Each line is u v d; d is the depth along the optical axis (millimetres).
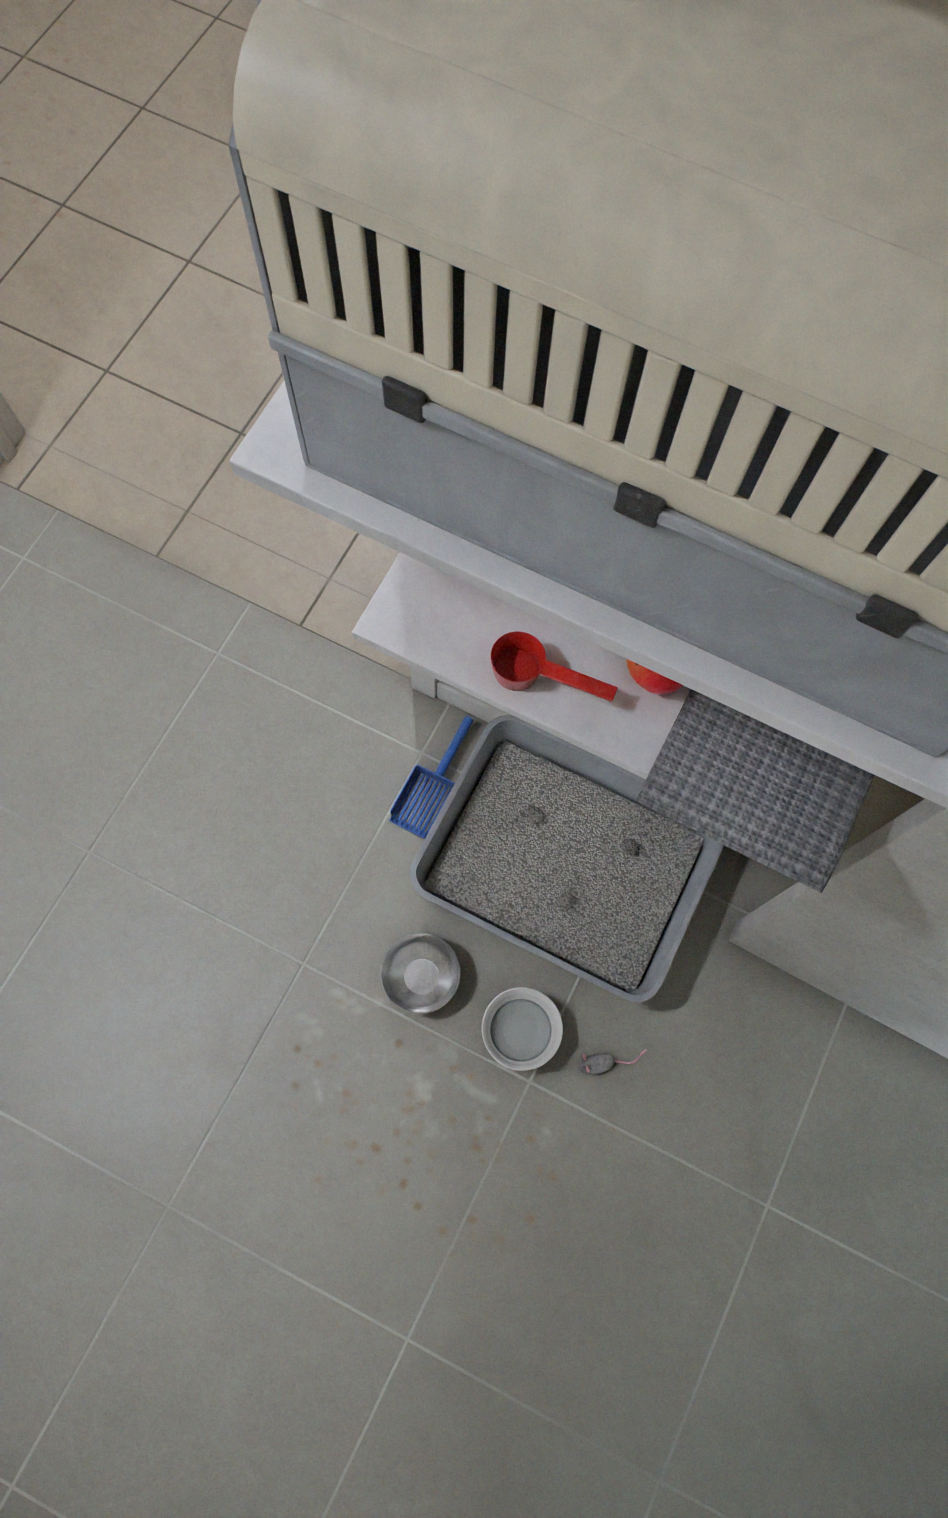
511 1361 1653
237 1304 1665
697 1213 1729
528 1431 1625
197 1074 1768
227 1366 1638
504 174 442
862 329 426
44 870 1865
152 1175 1718
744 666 687
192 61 2455
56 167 2345
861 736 680
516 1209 1721
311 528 2091
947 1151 1772
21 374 2178
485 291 489
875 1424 1644
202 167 2359
